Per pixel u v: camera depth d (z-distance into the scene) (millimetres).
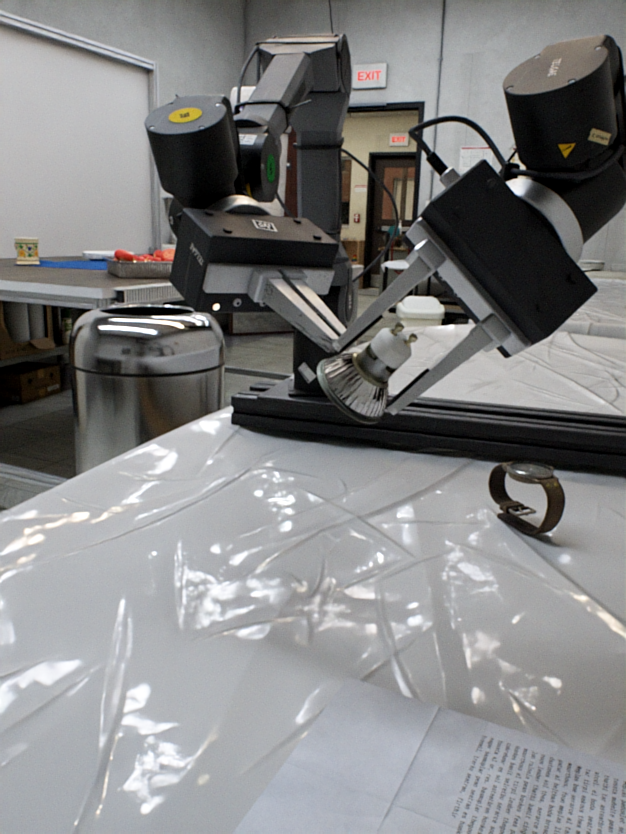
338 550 629
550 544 656
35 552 595
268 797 355
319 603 541
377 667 464
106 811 345
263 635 495
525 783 369
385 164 11621
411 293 6575
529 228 417
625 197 446
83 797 352
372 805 352
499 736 403
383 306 414
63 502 674
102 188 3724
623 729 413
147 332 1536
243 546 632
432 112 6159
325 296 920
